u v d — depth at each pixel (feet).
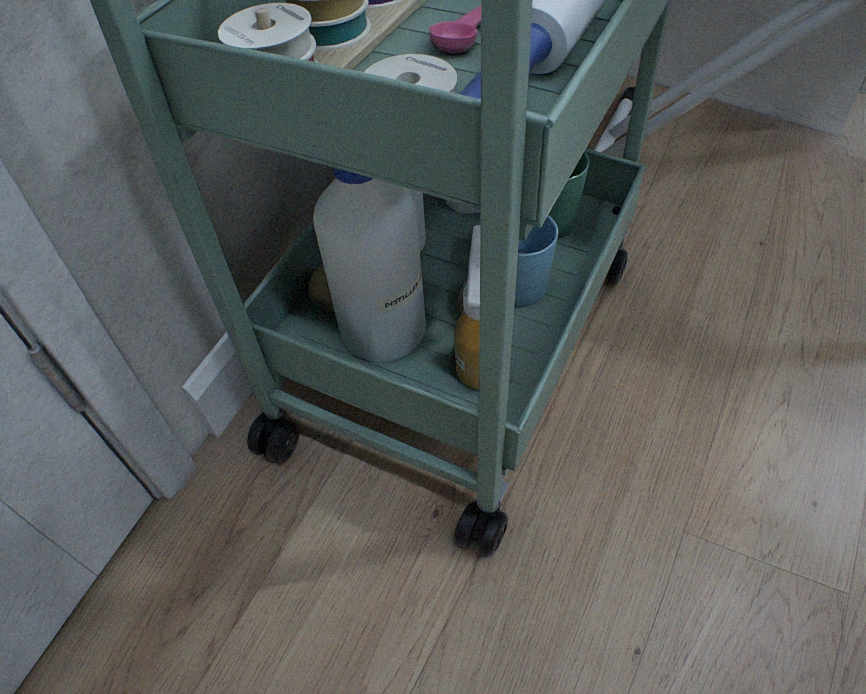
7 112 1.442
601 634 2.187
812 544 2.323
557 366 2.166
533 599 2.269
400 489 2.529
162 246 2.095
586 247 2.633
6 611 1.942
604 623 2.208
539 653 2.160
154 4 1.446
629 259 3.167
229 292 1.973
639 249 3.203
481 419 1.815
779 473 2.497
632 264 3.148
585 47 1.673
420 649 2.183
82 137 1.666
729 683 2.064
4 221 1.491
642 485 2.500
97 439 2.112
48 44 1.472
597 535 2.394
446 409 2.002
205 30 1.619
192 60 1.364
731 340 2.873
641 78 2.324
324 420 2.324
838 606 2.183
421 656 2.170
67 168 1.658
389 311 2.138
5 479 1.800
